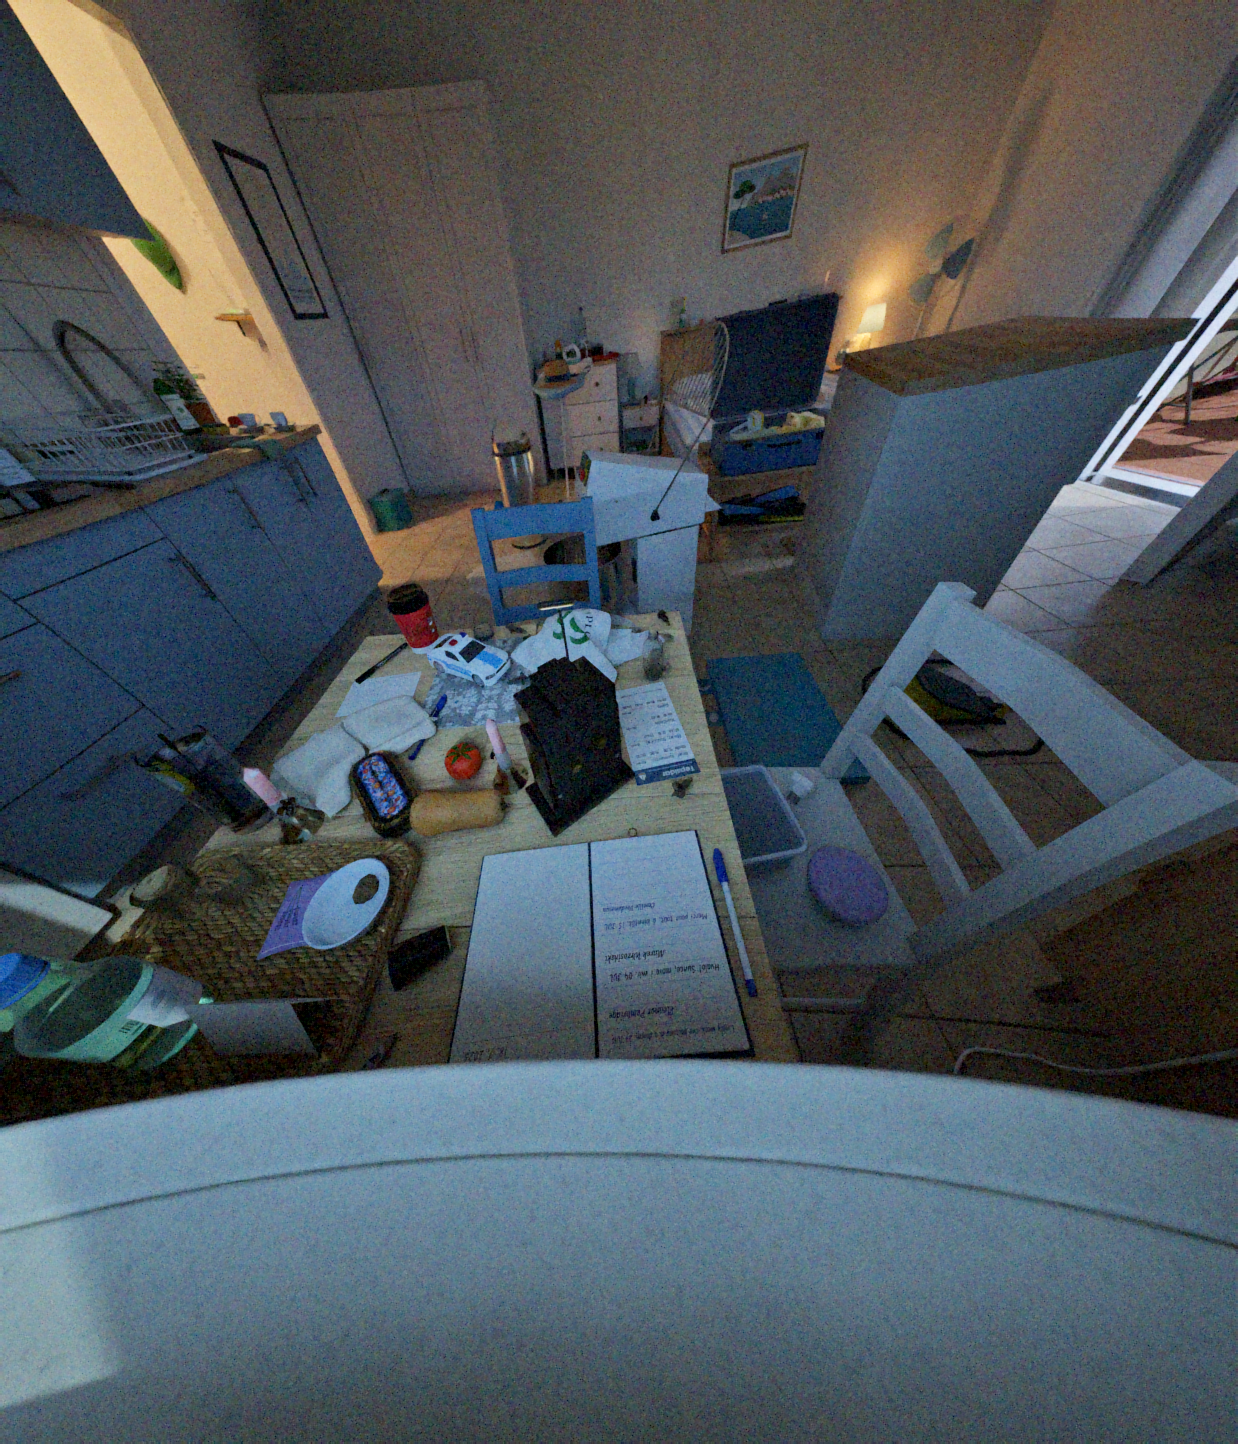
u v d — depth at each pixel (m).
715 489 2.450
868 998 0.883
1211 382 3.365
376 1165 0.210
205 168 2.564
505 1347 0.175
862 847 0.821
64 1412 0.187
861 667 1.872
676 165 3.487
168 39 2.523
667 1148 0.201
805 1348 0.169
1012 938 1.112
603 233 3.683
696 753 0.646
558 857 0.534
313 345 3.188
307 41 3.274
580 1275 0.182
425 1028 0.432
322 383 3.233
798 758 1.503
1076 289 2.956
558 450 4.251
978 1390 0.165
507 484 2.935
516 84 3.301
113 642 1.404
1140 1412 0.165
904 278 3.891
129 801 1.418
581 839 0.561
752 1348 0.170
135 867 1.483
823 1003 0.873
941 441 1.512
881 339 4.119
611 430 4.140
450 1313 0.181
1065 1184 0.192
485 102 2.961
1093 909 1.152
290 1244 0.199
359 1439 0.169
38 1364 0.195
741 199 3.581
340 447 3.338
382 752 0.677
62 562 1.321
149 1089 0.429
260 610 1.890
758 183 3.539
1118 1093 0.933
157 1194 0.218
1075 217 2.998
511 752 0.687
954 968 1.073
